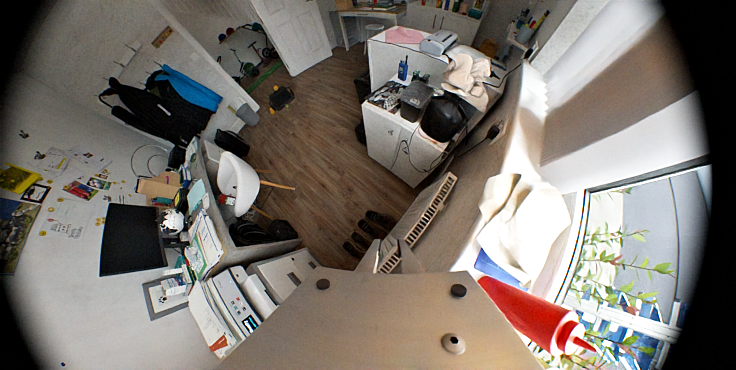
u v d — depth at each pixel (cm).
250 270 56.6
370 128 84.6
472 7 61.8
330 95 166.4
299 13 117.1
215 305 35.4
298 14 117.7
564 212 13.3
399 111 64.1
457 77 31.2
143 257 29.5
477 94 31.8
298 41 152.5
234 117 171.4
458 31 86.0
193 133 115.0
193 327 34.5
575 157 9.8
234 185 97.4
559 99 14.8
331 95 166.0
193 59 81.1
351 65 180.1
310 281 5.4
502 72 44.6
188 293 41.6
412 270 8.7
